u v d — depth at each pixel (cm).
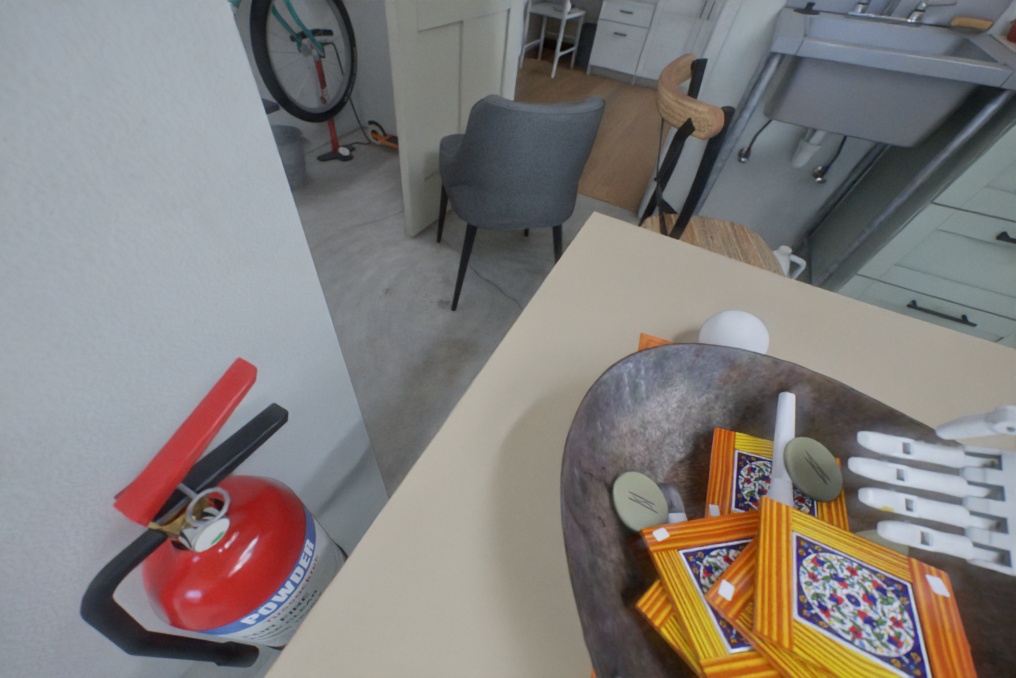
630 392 40.6
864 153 157.9
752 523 32.2
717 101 168.3
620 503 35.1
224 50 28.0
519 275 175.2
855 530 39.2
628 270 66.6
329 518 74.2
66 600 35.0
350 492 77.8
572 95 341.0
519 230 198.3
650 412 42.0
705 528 32.2
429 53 145.0
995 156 104.3
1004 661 31.0
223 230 33.1
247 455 32.4
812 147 136.9
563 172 115.2
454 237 190.0
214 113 29.0
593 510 33.8
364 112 258.5
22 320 24.7
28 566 31.1
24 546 30.2
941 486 28.6
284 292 41.8
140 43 24.2
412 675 30.7
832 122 119.2
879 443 28.7
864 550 29.0
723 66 160.5
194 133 28.4
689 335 57.6
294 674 30.3
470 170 116.8
